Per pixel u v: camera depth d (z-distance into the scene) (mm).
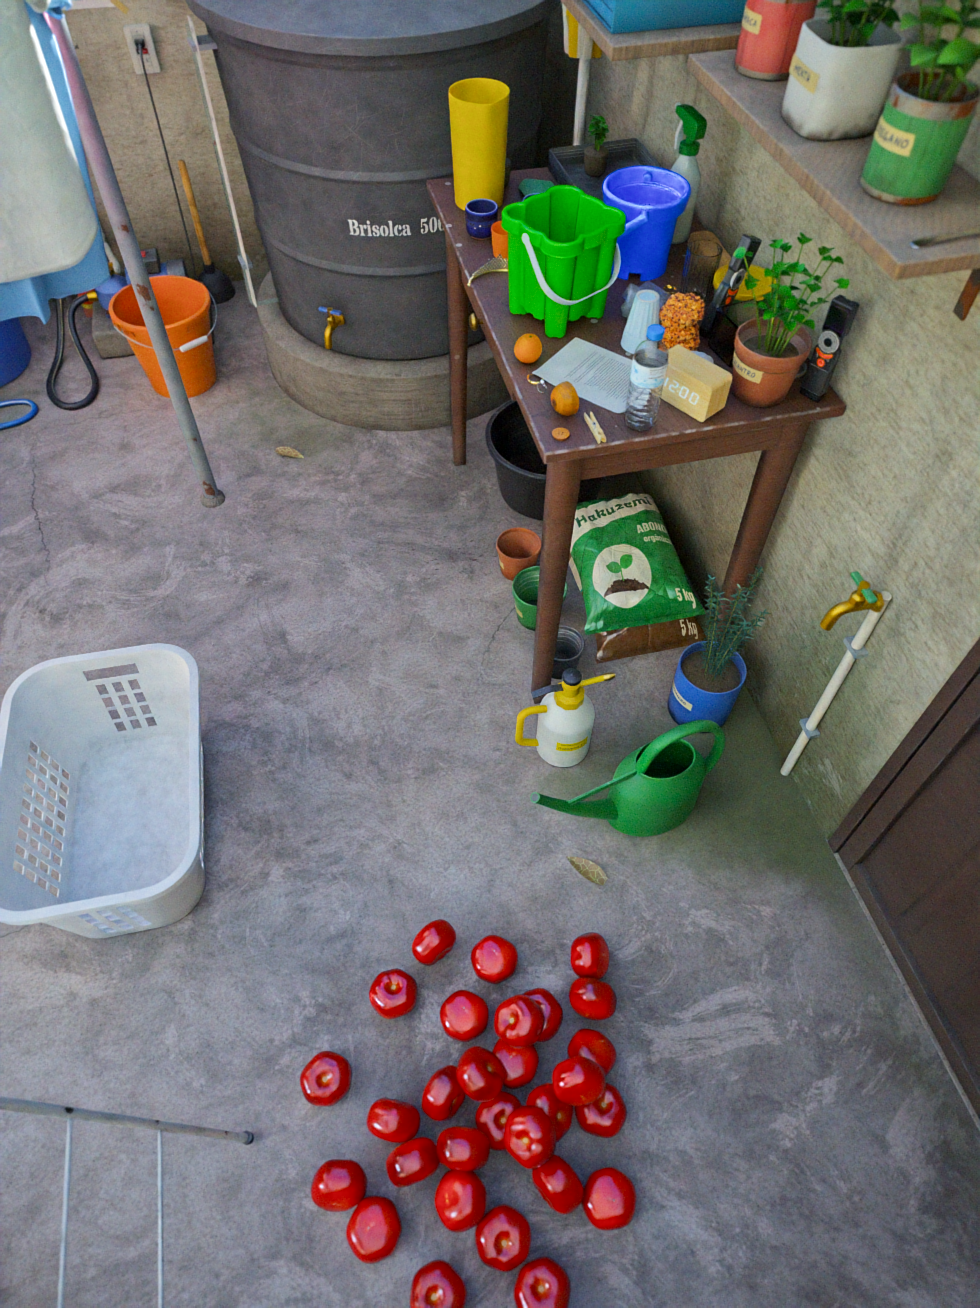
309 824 1896
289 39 1907
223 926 1759
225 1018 1651
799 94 1211
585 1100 1474
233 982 1692
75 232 1346
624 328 1649
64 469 2598
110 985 1688
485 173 1843
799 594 1793
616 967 1711
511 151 2253
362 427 2717
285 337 2672
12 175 1280
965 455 1265
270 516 2480
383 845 1866
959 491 1291
